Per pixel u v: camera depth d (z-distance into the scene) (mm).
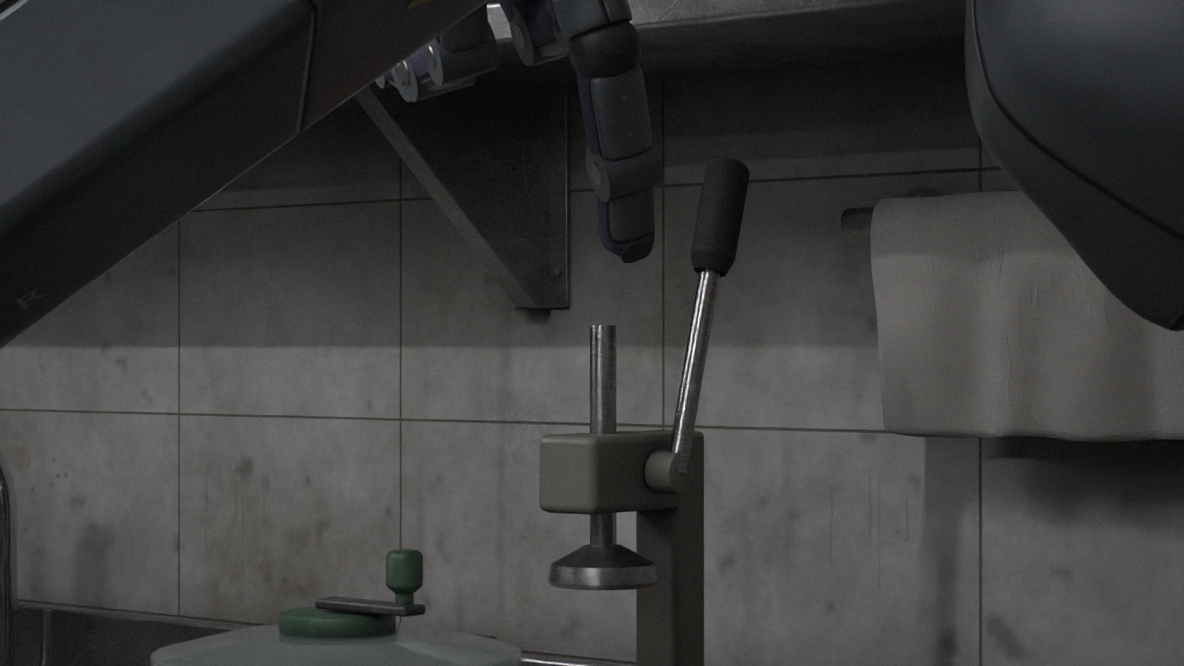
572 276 2081
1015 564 1812
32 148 392
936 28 1692
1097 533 1770
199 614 2377
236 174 434
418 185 2195
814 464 1925
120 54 395
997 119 331
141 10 396
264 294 2321
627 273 2044
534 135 2076
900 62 1876
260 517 2323
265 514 2319
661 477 1554
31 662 2494
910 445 1869
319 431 2274
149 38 395
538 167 2080
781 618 1944
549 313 2098
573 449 1533
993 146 336
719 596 1983
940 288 1762
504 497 2129
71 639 2453
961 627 1841
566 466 1537
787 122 1942
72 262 418
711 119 1989
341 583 2255
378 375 2226
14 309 419
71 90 394
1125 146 315
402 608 1788
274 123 425
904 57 1861
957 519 1843
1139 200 322
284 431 2303
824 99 1920
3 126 393
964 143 1840
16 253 399
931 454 1858
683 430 1563
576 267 2079
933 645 1856
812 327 1926
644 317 2032
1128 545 1754
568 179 2081
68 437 2504
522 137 2063
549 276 2091
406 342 2204
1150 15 307
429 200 2187
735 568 1973
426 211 2189
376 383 2227
